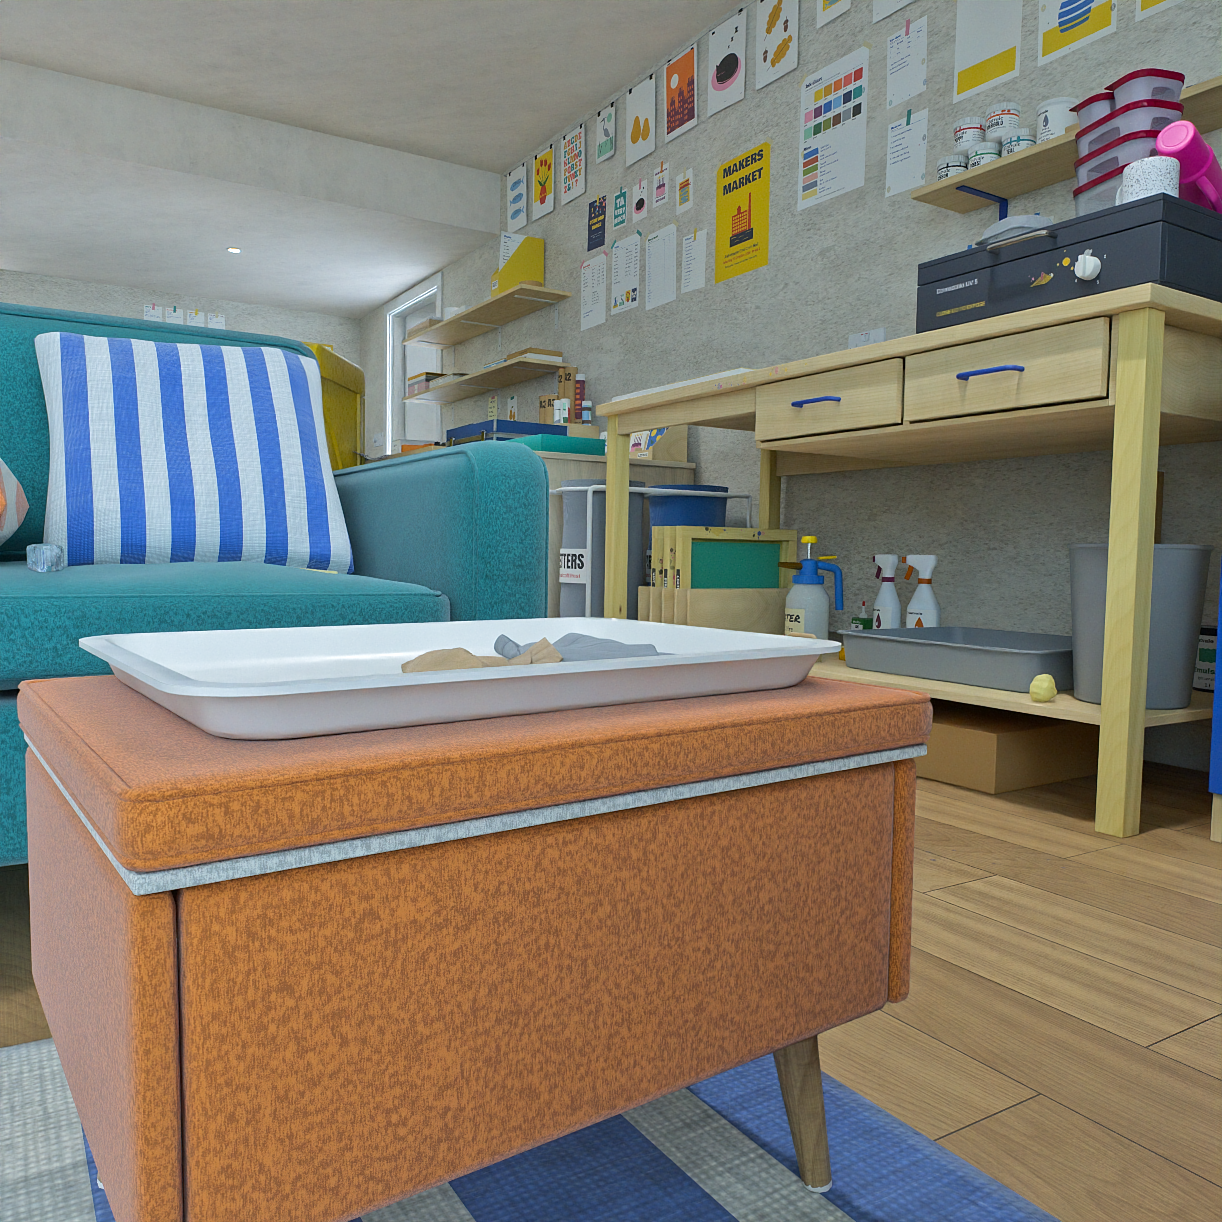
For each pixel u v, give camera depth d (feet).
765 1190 2.333
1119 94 5.927
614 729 1.736
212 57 13.006
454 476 4.108
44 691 2.114
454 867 1.572
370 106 14.398
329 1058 1.469
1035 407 6.172
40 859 2.054
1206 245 5.470
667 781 1.768
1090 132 6.147
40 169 14.304
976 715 7.131
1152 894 4.532
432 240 17.365
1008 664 6.429
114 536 4.170
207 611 3.472
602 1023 1.770
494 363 15.743
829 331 10.418
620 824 1.763
